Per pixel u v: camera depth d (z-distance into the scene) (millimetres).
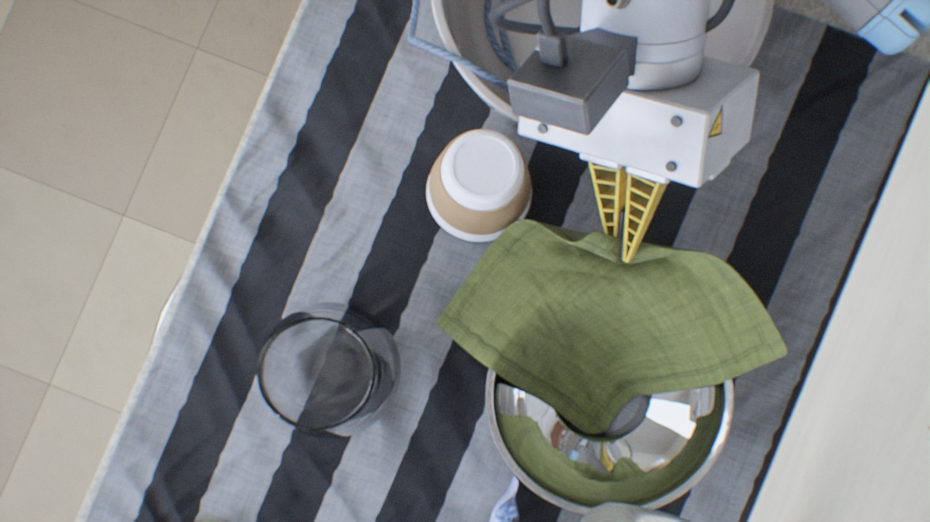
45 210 1757
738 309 769
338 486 841
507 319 783
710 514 839
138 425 844
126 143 1761
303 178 851
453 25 815
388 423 843
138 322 1749
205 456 843
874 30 677
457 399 844
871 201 848
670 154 666
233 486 842
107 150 1760
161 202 1757
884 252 274
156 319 1749
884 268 269
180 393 845
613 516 203
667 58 654
